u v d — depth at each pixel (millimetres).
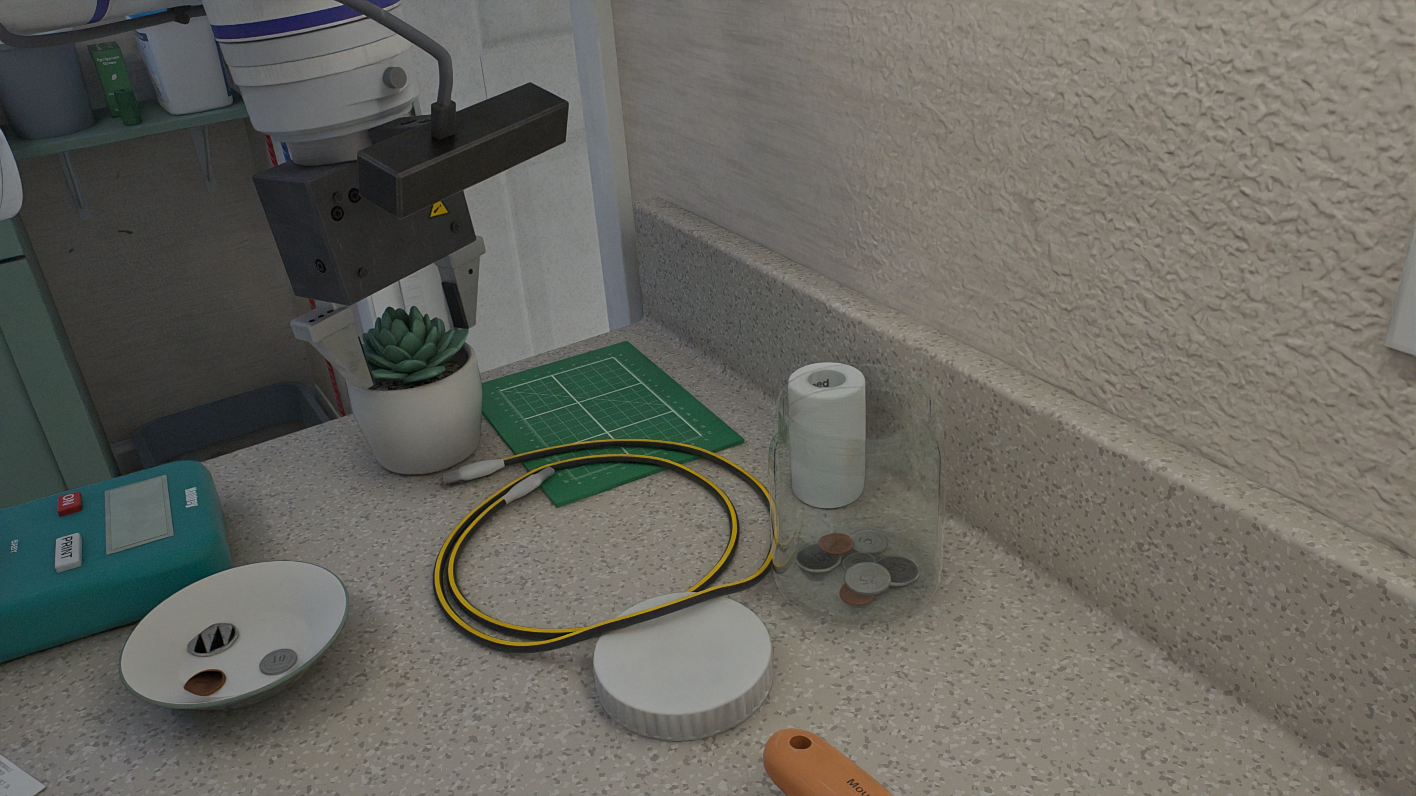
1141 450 501
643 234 850
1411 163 381
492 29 1737
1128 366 516
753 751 491
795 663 538
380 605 597
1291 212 424
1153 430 515
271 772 498
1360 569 422
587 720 513
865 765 480
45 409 1866
